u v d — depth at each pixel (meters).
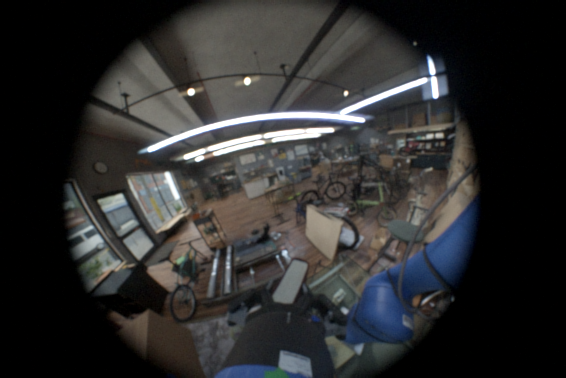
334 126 6.105
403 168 2.133
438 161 2.231
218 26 0.604
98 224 0.933
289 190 3.906
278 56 1.366
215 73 1.444
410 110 2.721
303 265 0.177
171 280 1.340
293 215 2.798
